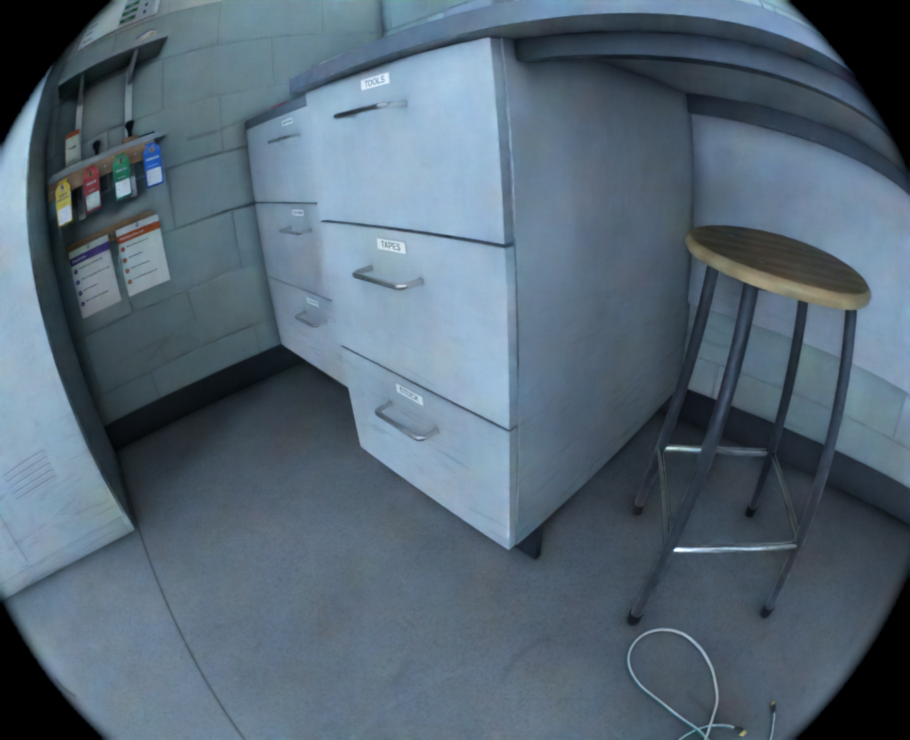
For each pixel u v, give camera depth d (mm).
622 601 758
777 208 773
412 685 650
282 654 698
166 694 558
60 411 737
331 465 1188
